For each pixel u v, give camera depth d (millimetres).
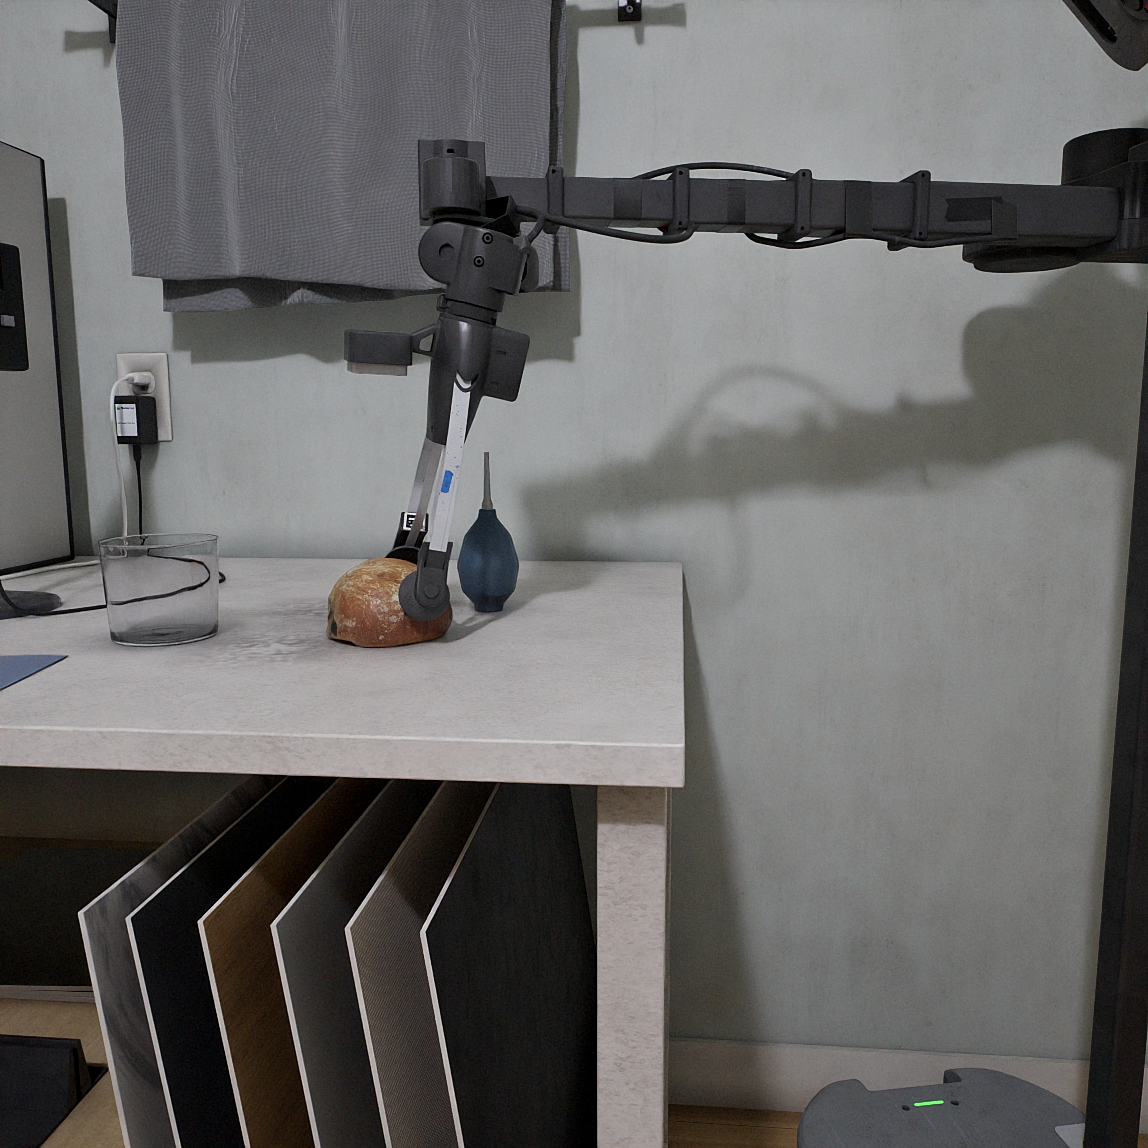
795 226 854
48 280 1220
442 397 747
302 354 1272
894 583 1240
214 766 552
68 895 1092
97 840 1275
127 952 628
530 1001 808
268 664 705
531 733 543
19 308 956
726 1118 1333
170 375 1293
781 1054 1336
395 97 1098
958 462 1211
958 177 1165
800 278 1199
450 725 559
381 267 1122
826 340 1206
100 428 1312
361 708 593
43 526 1216
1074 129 1146
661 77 1182
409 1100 630
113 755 557
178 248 1159
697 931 1331
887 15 1148
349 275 1137
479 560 883
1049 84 1142
